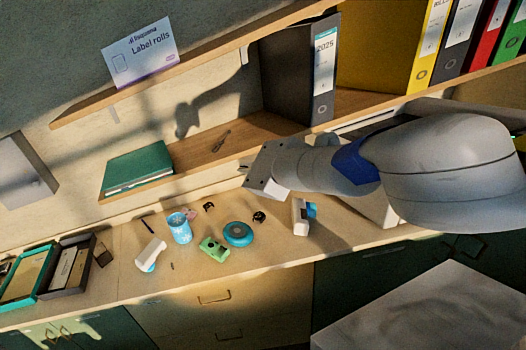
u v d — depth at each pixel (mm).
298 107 692
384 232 689
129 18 760
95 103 634
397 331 512
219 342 1086
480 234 672
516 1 509
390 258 735
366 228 719
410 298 548
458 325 484
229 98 905
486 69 586
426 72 585
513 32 538
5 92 892
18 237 1353
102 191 885
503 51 560
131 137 997
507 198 148
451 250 714
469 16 524
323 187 268
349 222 757
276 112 826
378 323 535
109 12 751
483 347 448
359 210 759
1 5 740
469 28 537
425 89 613
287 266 741
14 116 945
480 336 461
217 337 1056
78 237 1250
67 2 736
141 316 945
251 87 882
